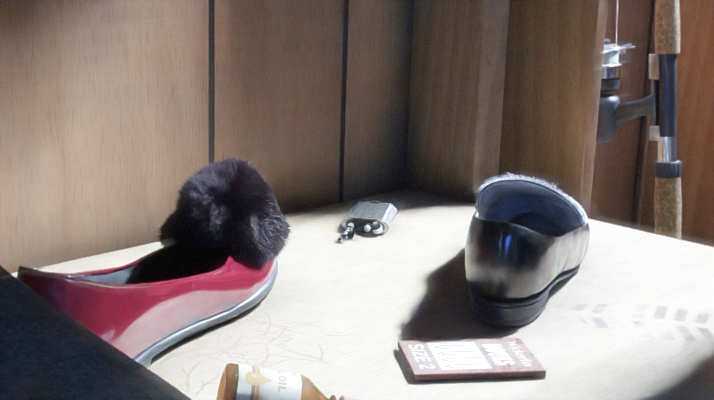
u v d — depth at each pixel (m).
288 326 0.656
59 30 0.751
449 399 0.559
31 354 0.384
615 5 1.286
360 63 0.981
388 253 0.817
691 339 0.654
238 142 0.892
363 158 1.009
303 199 0.960
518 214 0.881
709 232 1.349
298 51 0.922
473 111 0.966
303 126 0.943
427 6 0.984
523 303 0.659
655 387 0.583
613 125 1.051
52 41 0.749
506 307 0.656
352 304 0.700
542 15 1.013
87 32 0.768
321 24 0.936
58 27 0.750
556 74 1.013
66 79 0.762
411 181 1.031
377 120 1.013
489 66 0.960
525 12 1.026
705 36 1.313
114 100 0.795
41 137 0.757
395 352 0.621
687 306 0.718
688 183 1.359
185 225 0.670
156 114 0.825
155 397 0.378
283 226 0.699
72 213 0.787
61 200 0.778
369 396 0.560
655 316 0.693
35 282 0.510
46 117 0.757
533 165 1.047
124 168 0.813
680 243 0.872
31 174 0.756
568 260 0.719
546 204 0.878
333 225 0.892
